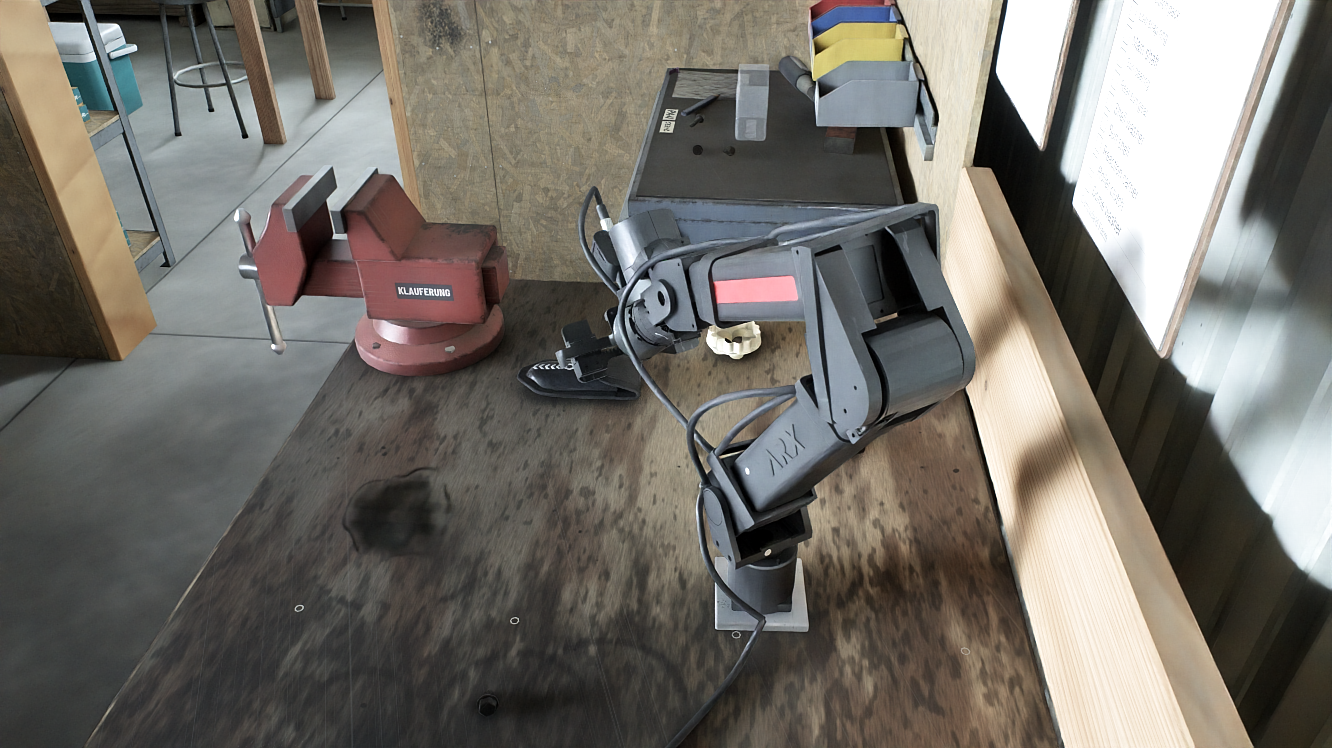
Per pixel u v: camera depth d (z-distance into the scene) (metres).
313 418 1.122
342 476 1.038
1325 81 0.711
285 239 1.154
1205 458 0.841
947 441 1.085
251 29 3.972
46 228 2.625
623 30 2.184
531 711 0.797
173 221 3.630
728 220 1.553
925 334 0.596
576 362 0.961
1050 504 0.822
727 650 0.847
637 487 1.023
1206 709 0.574
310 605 0.890
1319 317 0.684
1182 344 0.896
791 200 1.537
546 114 2.314
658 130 1.786
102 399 2.708
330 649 0.849
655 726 0.785
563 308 1.323
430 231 1.205
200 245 3.470
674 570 0.925
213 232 3.554
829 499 1.007
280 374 2.806
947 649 0.848
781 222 1.547
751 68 2.207
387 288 1.174
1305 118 0.729
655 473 1.041
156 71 5.094
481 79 2.279
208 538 2.258
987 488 1.020
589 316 1.306
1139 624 0.631
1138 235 0.644
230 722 0.789
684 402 1.146
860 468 1.047
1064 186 1.262
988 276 1.075
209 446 2.536
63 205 2.589
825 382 0.608
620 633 0.863
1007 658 0.840
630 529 0.971
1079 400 0.827
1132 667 0.638
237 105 4.250
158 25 5.813
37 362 2.859
